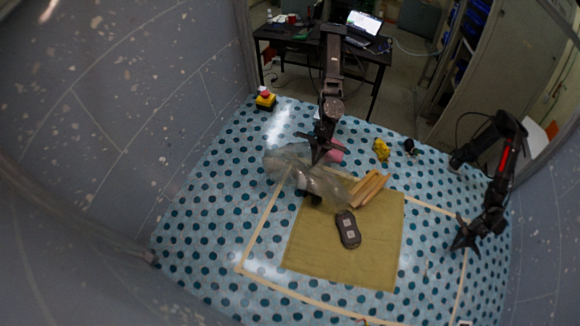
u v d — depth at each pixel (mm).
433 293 523
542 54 409
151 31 405
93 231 394
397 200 711
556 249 233
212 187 771
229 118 942
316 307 551
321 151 687
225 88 827
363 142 848
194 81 648
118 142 451
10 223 99
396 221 672
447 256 582
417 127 1902
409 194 720
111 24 289
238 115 951
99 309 163
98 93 344
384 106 2168
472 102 1059
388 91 2305
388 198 718
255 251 650
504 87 804
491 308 424
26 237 124
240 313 546
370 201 717
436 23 2868
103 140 402
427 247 612
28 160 201
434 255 593
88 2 201
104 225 457
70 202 335
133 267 443
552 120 821
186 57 566
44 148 240
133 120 477
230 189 765
